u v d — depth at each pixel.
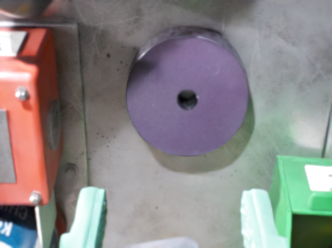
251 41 0.362
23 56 0.323
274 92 0.380
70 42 0.360
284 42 0.362
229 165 0.410
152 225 0.439
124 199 0.427
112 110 0.389
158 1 0.350
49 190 0.352
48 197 0.353
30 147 0.331
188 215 0.433
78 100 0.381
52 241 0.413
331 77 0.373
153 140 0.384
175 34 0.348
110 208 0.432
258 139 0.398
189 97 0.383
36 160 0.336
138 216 0.435
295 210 0.361
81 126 0.391
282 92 0.380
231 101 0.368
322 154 0.406
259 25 0.356
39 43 0.336
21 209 0.396
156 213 0.433
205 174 0.414
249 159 0.407
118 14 0.355
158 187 0.421
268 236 0.228
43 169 0.341
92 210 0.244
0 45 0.331
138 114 0.374
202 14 0.354
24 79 0.310
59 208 0.427
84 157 0.404
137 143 0.402
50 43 0.346
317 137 0.396
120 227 0.441
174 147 0.386
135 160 0.409
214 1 0.349
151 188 0.421
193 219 0.435
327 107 0.384
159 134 0.381
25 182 0.344
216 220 0.435
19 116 0.321
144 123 0.377
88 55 0.369
